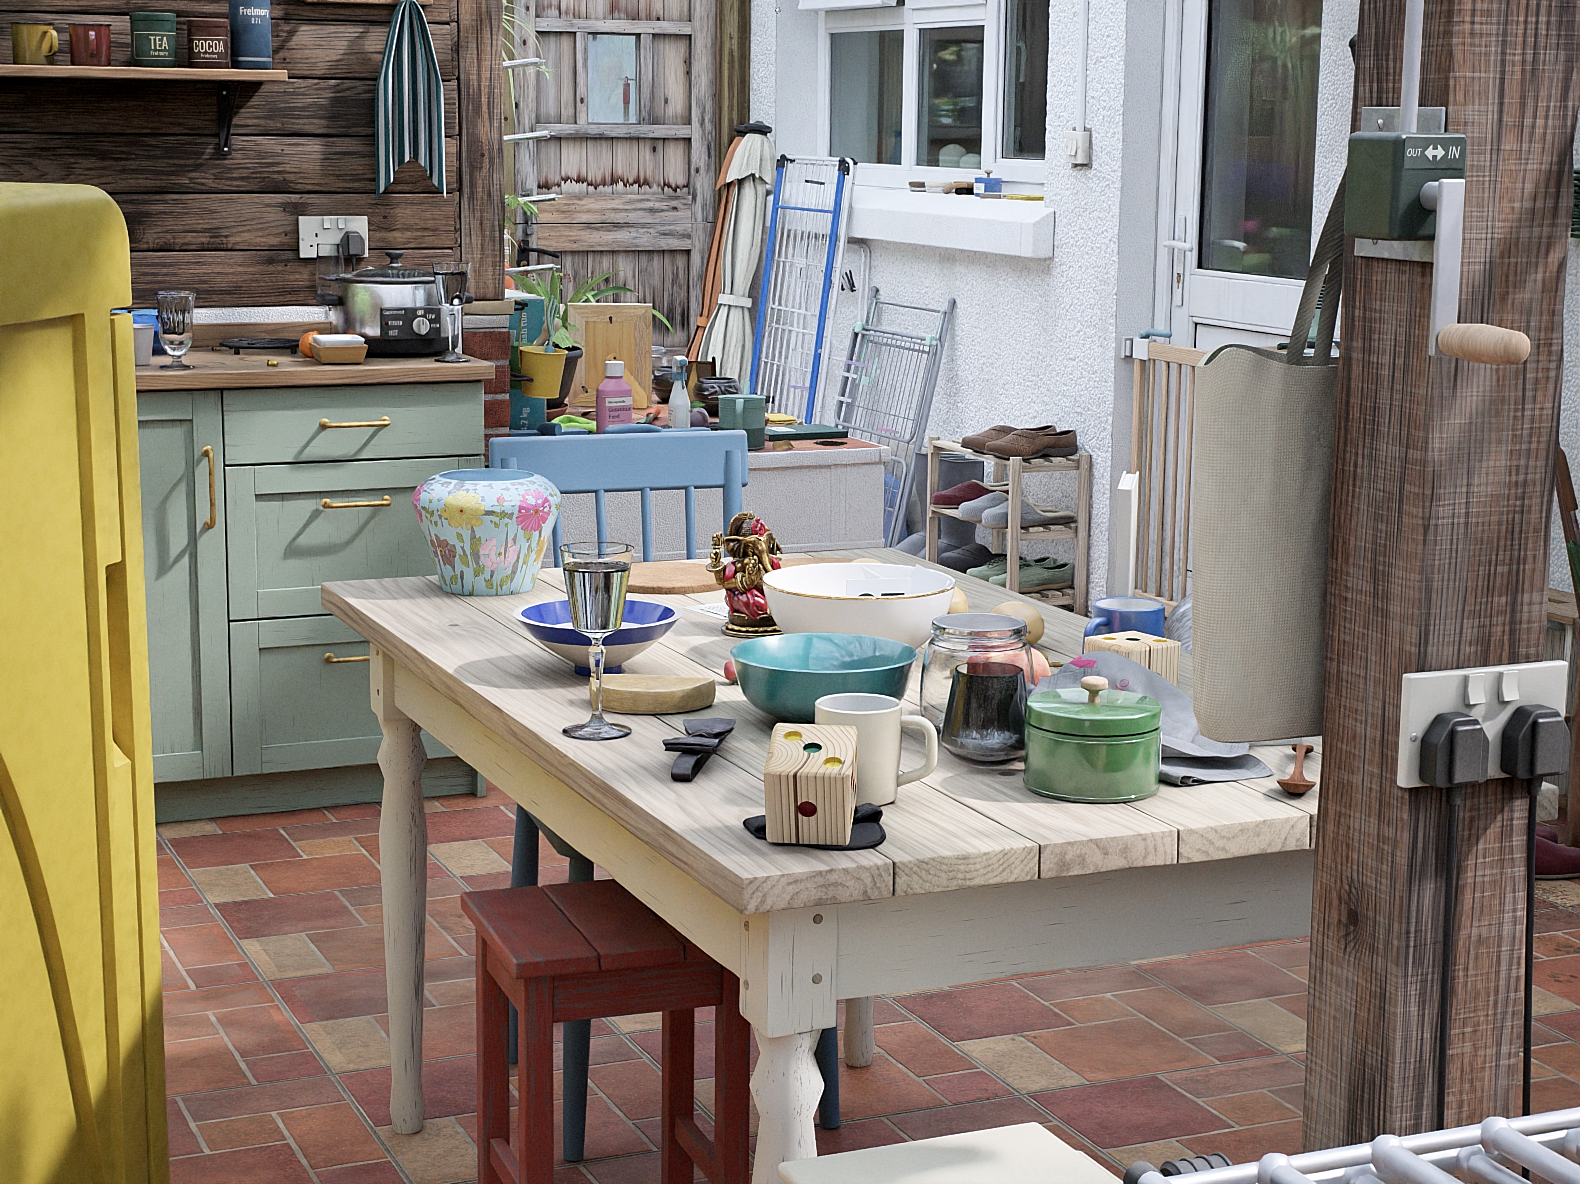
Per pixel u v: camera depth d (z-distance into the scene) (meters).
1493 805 2.011
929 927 2.395
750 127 9.099
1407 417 1.951
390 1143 3.609
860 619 3.016
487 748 3.124
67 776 2.854
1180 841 2.399
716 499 6.036
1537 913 4.710
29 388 2.740
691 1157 3.233
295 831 5.143
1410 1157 1.294
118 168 5.372
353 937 4.495
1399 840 1.993
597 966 2.974
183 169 5.423
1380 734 2.006
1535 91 1.914
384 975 4.301
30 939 2.841
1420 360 1.933
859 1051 3.907
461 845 5.058
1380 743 2.006
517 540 3.464
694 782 2.539
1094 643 2.856
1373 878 2.025
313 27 5.481
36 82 5.281
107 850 2.919
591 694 2.854
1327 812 2.076
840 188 8.498
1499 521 1.967
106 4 5.310
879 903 2.370
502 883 4.814
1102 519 7.309
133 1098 2.997
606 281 9.385
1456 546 1.956
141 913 2.988
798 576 3.203
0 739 2.733
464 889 4.775
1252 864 2.527
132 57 5.248
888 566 3.222
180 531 5.061
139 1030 2.999
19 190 2.707
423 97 5.534
